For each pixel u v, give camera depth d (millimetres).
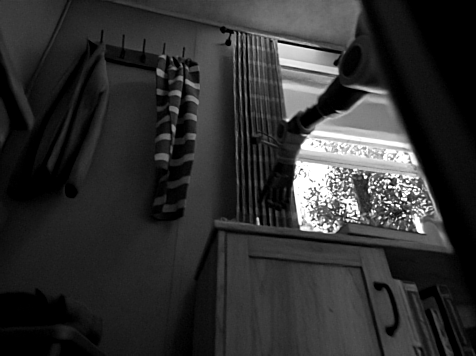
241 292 774
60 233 1158
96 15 1826
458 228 125
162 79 1558
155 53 1766
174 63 1622
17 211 1172
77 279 1091
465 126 119
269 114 1557
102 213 1226
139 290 1108
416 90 150
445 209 132
